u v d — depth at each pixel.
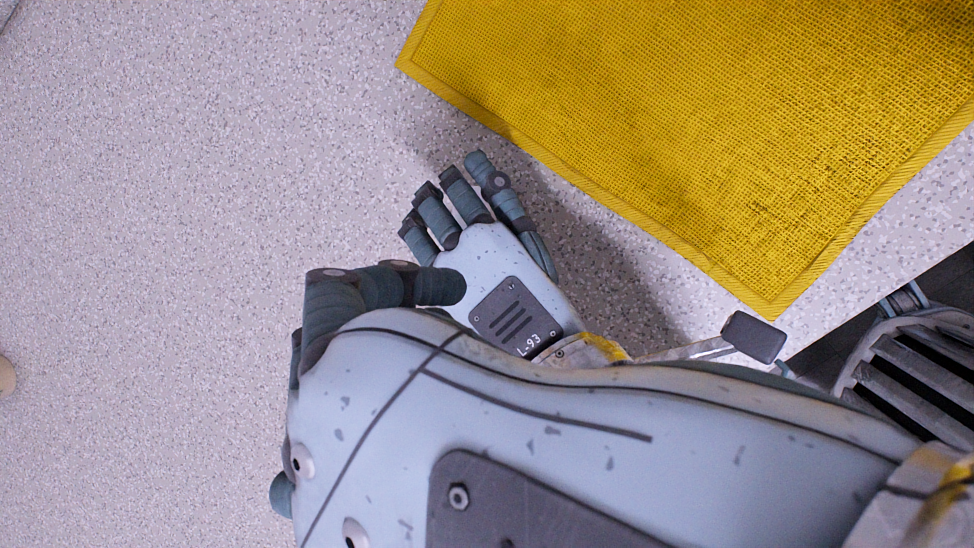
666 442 0.061
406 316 0.088
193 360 0.531
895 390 0.804
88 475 0.596
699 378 0.068
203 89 0.488
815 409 0.063
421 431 0.074
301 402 0.087
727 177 0.370
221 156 0.491
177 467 0.556
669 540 0.057
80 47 0.524
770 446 0.058
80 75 0.528
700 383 0.067
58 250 0.566
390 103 0.437
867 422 0.061
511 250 0.279
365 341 0.085
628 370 0.072
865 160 0.345
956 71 0.326
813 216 0.358
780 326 0.373
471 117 0.419
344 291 0.117
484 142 0.418
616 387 0.068
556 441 0.067
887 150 0.341
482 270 0.278
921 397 0.765
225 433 0.531
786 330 0.372
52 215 0.563
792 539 0.053
